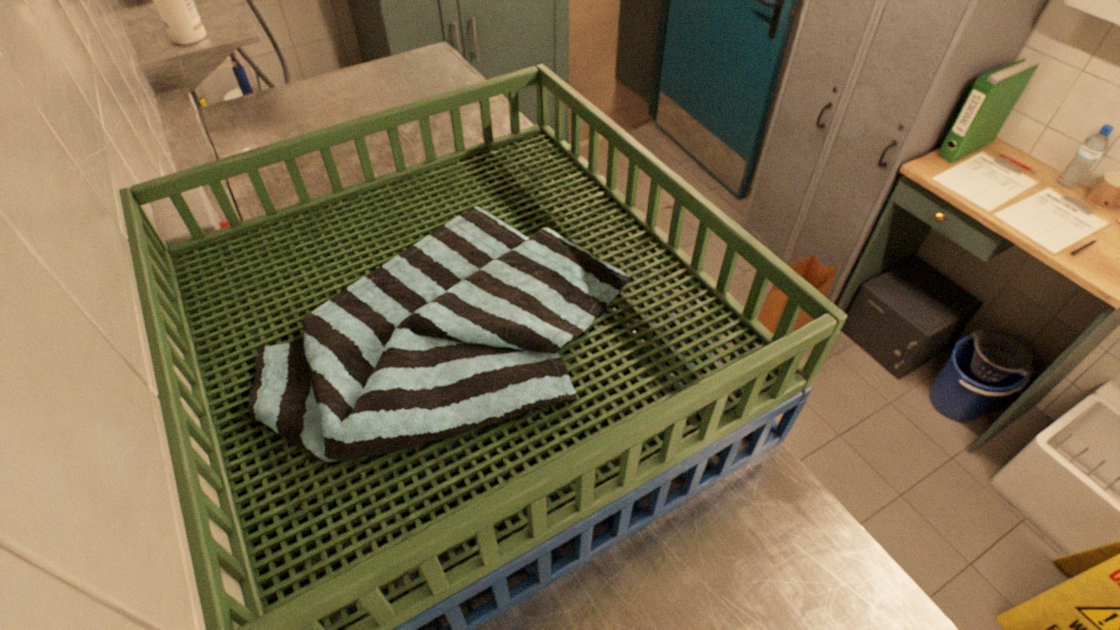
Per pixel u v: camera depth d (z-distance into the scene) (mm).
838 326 502
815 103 2401
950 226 2124
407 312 615
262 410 527
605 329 604
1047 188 2073
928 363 2717
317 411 531
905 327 2515
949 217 2114
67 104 560
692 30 3315
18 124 408
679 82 3583
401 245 687
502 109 1359
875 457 2418
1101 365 2272
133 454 358
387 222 713
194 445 487
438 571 412
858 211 2426
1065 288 2279
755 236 3017
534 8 2491
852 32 2146
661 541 580
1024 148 2215
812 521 591
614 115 4072
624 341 594
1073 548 2123
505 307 598
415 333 575
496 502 396
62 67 603
